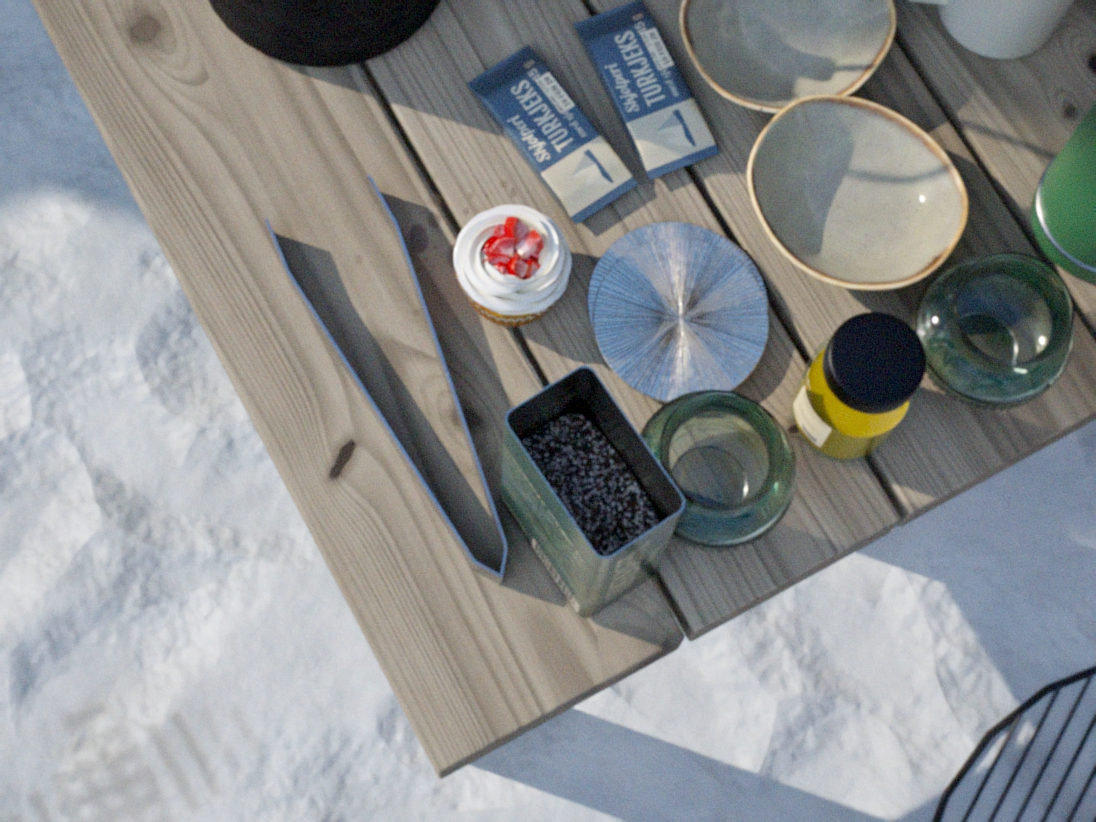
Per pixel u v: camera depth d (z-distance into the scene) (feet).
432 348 3.585
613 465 3.208
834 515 3.513
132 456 5.962
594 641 3.424
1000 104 3.789
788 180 3.680
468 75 3.765
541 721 3.434
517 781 5.694
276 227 3.650
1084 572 5.959
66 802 5.630
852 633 5.870
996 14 3.661
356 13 3.565
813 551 3.491
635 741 5.743
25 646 5.762
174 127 3.707
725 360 3.567
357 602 3.430
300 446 3.516
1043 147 3.763
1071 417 3.590
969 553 5.964
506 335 3.599
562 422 3.243
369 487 3.497
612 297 3.597
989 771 5.742
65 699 5.718
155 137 3.698
